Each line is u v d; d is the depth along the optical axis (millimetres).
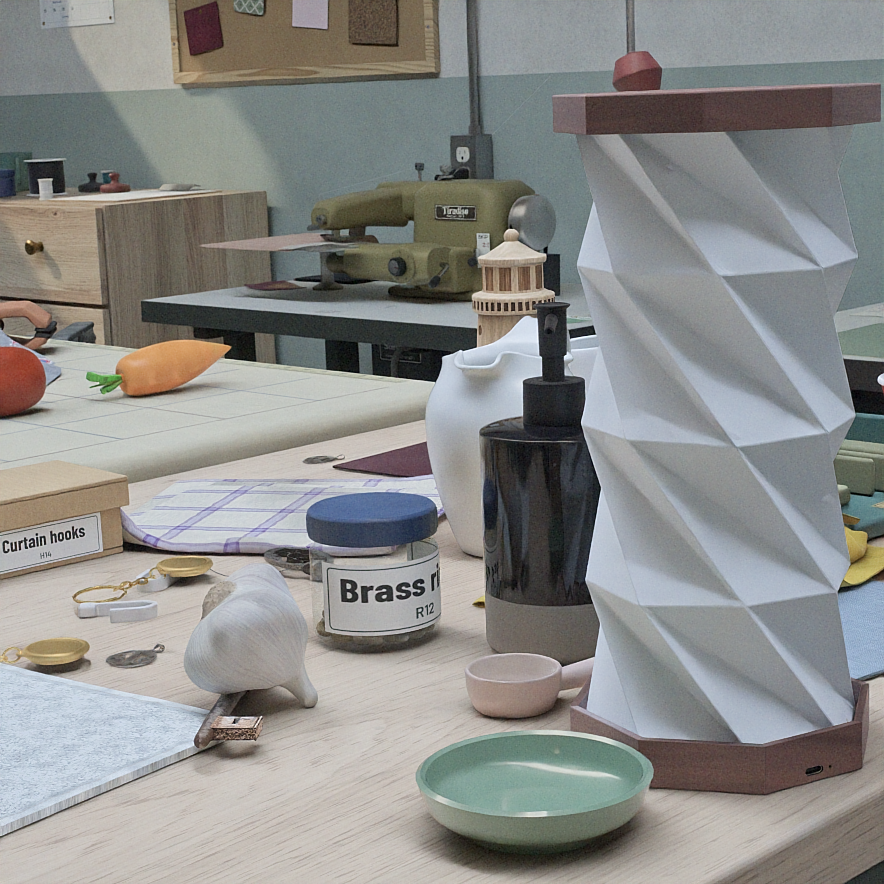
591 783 736
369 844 707
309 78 4062
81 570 1133
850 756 759
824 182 730
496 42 3679
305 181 4123
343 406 1558
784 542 744
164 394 1656
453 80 3773
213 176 4336
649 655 769
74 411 1585
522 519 895
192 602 1052
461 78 3758
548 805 722
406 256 3254
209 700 882
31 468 1199
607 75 3504
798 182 727
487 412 1088
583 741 748
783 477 742
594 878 669
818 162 723
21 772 784
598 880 667
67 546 1145
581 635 902
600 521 793
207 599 857
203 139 4340
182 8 4298
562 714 843
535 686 835
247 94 4209
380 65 3883
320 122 4060
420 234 3386
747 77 3293
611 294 750
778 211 713
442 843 705
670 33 3391
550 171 3637
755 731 748
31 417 1564
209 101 4303
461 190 3313
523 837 675
